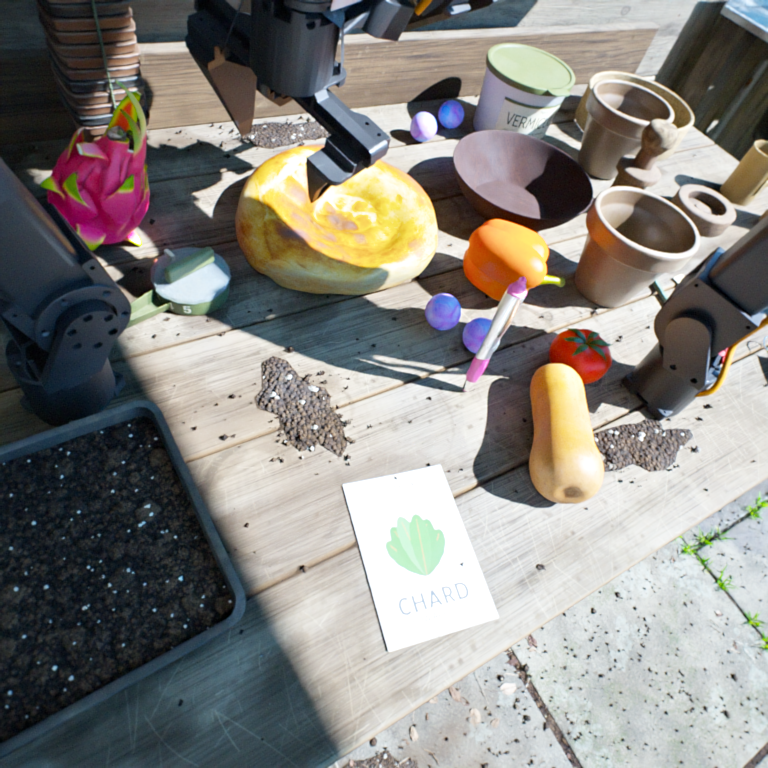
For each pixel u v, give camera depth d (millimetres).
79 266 335
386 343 538
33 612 316
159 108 650
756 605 1328
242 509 414
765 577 1377
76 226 493
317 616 381
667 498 492
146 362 475
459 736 1051
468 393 520
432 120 737
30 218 292
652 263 543
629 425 531
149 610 326
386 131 763
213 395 466
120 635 315
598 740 1093
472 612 399
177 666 348
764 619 1311
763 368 619
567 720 1104
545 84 726
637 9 944
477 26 815
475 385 527
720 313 445
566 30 864
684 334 465
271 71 360
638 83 915
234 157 665
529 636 1185
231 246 577
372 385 505
